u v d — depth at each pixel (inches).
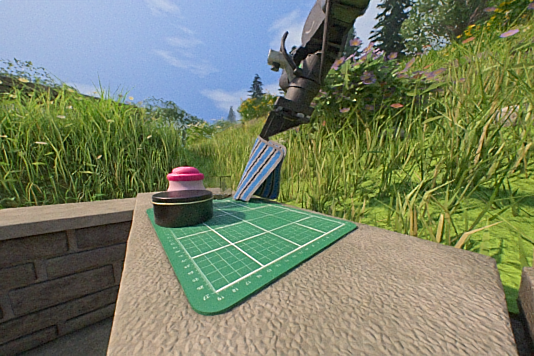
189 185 11.44
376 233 7.85
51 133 32.88
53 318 17.52
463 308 3.66
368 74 22.00
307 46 10.38
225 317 3.41
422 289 4.22
